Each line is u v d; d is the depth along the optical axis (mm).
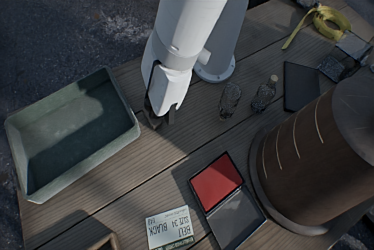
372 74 593
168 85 308
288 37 635
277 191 389
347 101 276
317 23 652
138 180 434
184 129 488
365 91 284
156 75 328
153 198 421
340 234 414
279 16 673
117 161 448
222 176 434
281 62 592
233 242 394
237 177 435
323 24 649
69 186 422
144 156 456
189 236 396
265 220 409
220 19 417
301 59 601
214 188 423
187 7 213
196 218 411
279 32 642
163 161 454
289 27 654
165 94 322
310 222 386
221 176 434
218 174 435
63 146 450
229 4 389
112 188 425
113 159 449
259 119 511
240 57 591
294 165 339
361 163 252
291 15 678
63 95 472
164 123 492
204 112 510
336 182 289
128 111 471
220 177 433
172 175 443
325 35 645
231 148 476
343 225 421
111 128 473
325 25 643
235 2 387
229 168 442
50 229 388
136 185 430
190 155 463
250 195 431
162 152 462
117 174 437
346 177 275
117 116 487
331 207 329
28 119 456
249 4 1595
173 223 404
